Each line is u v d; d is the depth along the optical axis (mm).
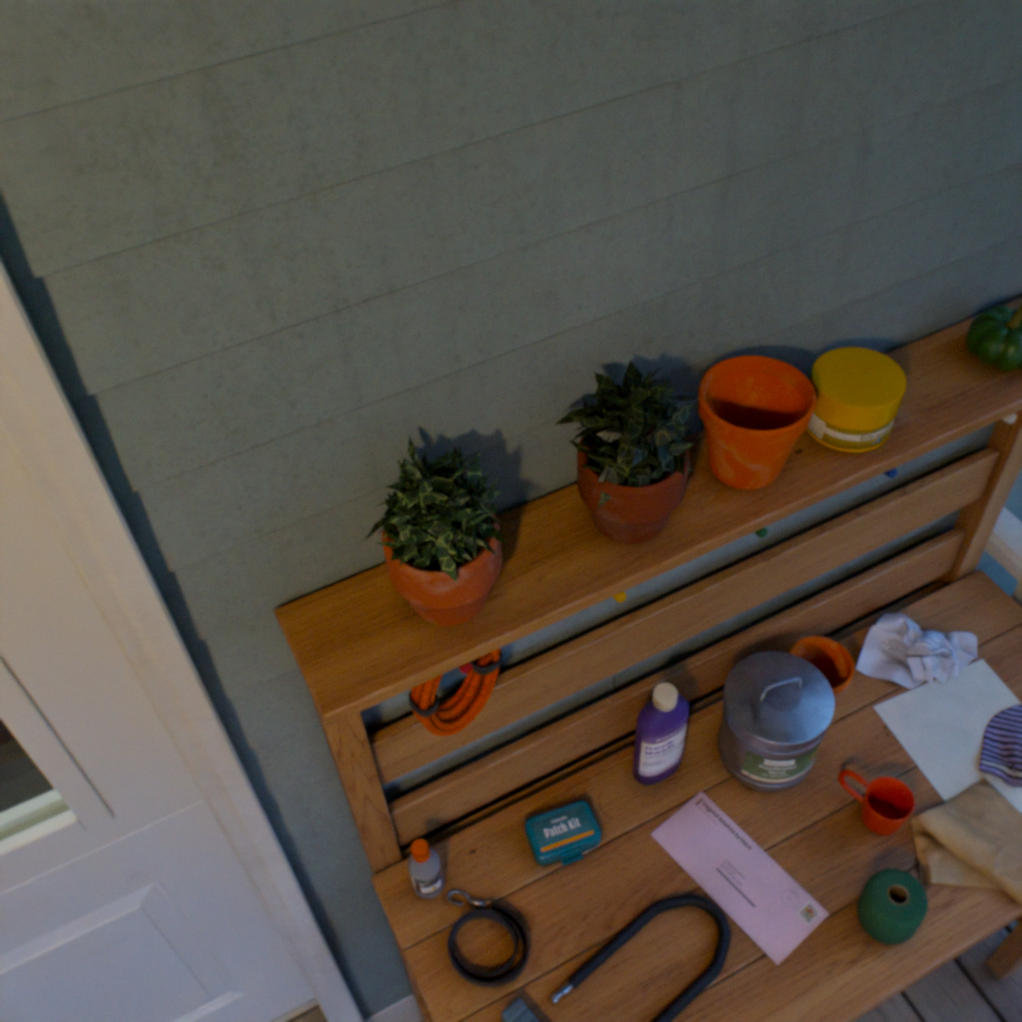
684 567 1504
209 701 1142
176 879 1650
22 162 728
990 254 1348
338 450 1041
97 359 848
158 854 1581
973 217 1273
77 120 728
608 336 1116
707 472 1231
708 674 1670
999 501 1713
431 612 1074
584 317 1071
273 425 976
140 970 1787
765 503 1196
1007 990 2202
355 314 946
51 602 1159
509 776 1582
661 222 1044
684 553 1155
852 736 1655
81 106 724
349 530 1125
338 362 968
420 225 911
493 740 1580
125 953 1727
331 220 870
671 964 1443
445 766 1563
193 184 790
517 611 1113
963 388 1305
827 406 1210
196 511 1007
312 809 1458
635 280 1073
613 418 1055
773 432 1113
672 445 1068
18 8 664
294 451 1018
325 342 949
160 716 1171
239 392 939
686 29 904
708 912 1476
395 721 1409
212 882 1706
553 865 1540
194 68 732
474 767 1531
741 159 1029
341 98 803
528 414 1130
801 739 1485
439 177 892
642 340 1142
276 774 1361
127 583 971
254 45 741
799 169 1086
